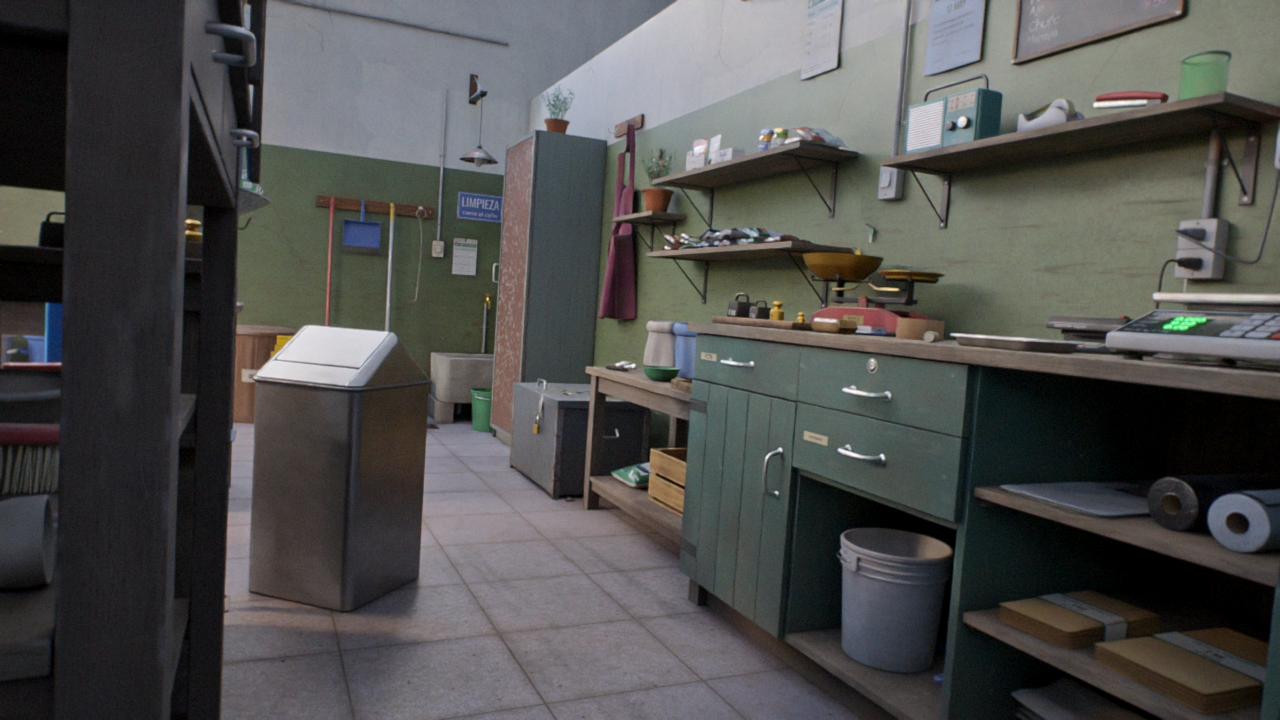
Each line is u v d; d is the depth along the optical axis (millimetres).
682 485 3231
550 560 2824
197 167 938
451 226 6035
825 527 2046
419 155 5898
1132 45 1873
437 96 5915
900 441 1662
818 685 1984
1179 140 1769
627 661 2061
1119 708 1499
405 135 5846
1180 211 1761
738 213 3412
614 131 4619
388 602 2345
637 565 2834
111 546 470
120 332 463
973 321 2264
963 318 2297
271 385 2294
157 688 487
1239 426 1631
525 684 1901
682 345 3264
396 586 2449
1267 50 1618
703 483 2388
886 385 1705
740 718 1809
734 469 2236
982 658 1576
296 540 2286
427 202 5949
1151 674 1253
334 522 2242
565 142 4654
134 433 470
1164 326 1321
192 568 1466
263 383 2303
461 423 5719
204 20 663
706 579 2353
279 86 5485
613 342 4577
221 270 1445
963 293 2300
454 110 5973
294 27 5492
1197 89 1738
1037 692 1554
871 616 1851
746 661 2109
